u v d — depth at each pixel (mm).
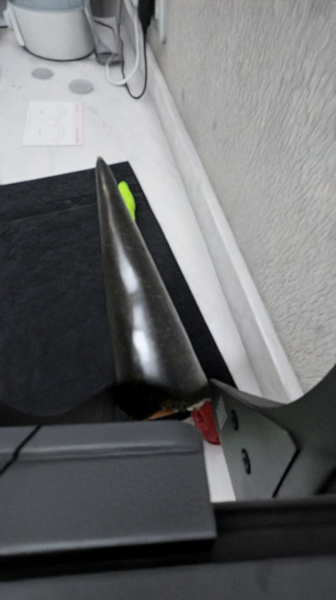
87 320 286
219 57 253
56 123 459
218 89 267
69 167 409
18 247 323
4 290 294
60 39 534
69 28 527
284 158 187
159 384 114
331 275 164
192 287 324
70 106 489
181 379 119
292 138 176
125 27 677
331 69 138
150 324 120
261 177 220
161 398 113
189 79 341
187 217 381
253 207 241
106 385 130
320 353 188
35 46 546
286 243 203
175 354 122
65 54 557
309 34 148
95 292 303
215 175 315
